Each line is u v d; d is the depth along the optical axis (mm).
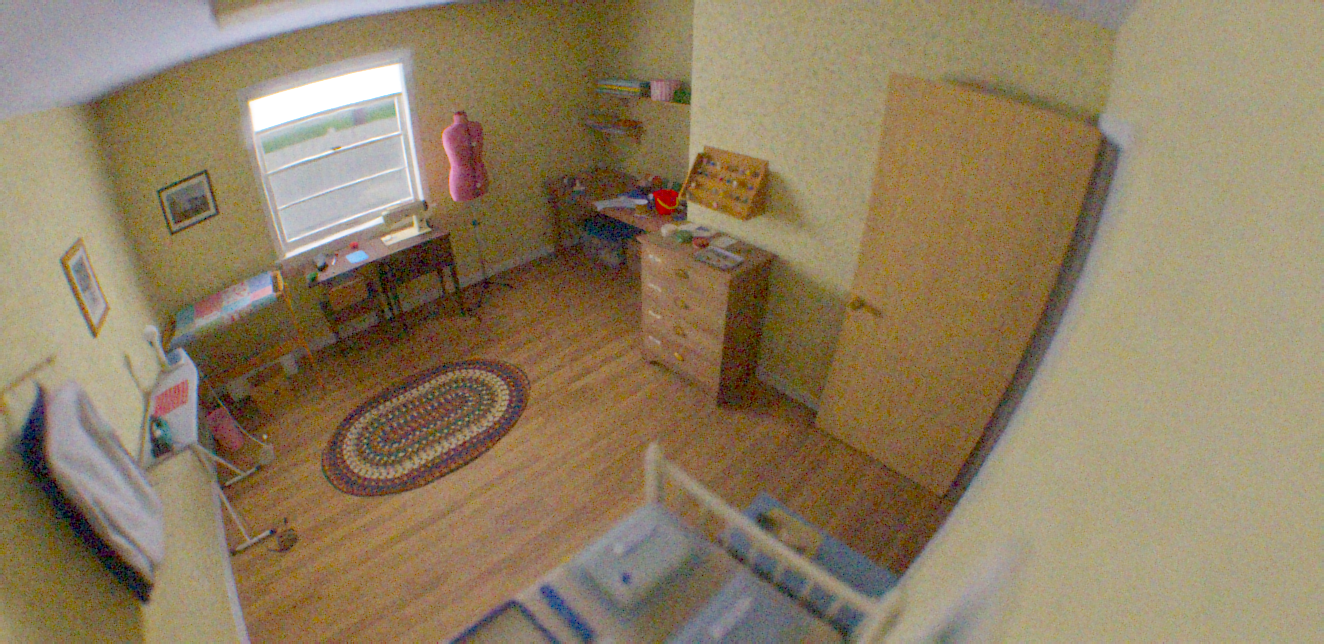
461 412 2803
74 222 1032
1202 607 93
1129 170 626
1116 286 549
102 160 1393
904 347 2160
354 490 2205
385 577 1810
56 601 316
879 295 2164
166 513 1238
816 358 2767
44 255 747
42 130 694
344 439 2510
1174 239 328
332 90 2663
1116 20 925
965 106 1539
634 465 2535
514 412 2833
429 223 3410
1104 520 268
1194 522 138
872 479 2424
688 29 3345
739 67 2354
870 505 2276
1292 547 52
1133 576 175
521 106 3825
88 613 425
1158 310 331
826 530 2164
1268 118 130
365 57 2683
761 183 2500
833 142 2169
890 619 1185
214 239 2347
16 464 372
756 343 3005
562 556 2036
